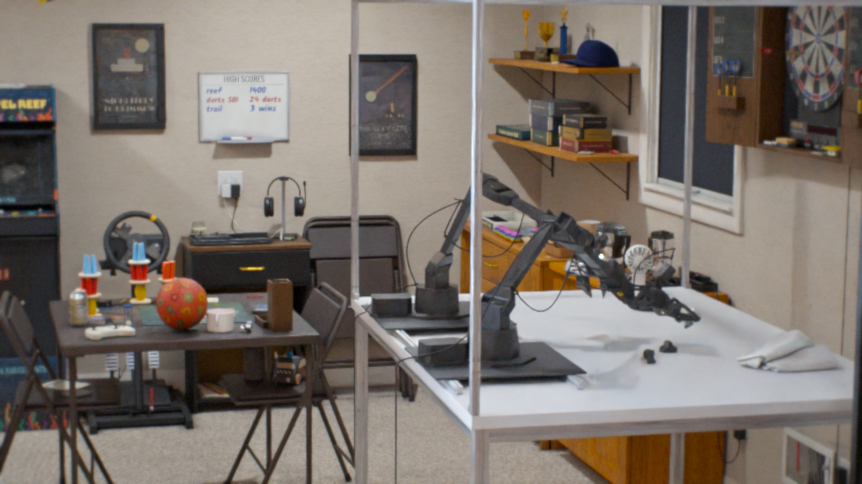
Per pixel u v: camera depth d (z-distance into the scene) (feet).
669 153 21.686
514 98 26.341
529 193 26.622
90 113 24.728
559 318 16.088
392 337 15.107
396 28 25.709
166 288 18.494
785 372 13.754
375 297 15.662
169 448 22.569
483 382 13.313
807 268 17.809
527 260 13.848
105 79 24.681
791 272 18.177
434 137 26.101
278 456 19.249
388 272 25.679
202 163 25.247
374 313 15.632
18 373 23.296
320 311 19.877
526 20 25.586
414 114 25.889
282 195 25.151
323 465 21.781
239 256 24.237
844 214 16.984
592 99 24.197
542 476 21.336
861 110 15.747
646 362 14.108
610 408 12.474
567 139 23.060
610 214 23.608
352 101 16.814
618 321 15.953
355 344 17.169
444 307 15.611
